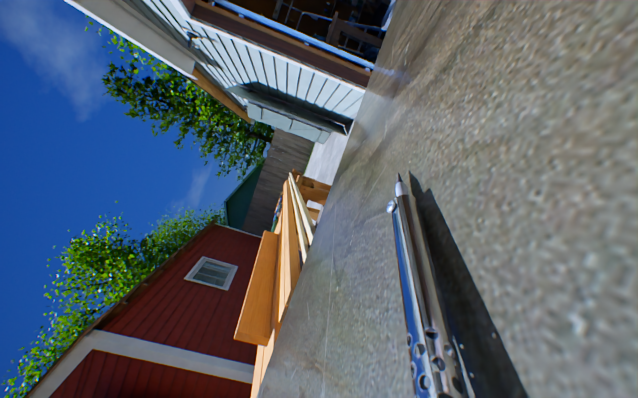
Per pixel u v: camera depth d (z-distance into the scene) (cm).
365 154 24.9
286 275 71.0
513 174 8.4
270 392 30.0
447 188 11.4
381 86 27.4
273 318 73.7
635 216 5.3
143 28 332.1
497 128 9.7
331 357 17.2
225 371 387.8
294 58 281.6
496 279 7.8
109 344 364.4
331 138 637.2
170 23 304.4
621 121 6.1
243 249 848.2
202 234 836.0
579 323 5.6
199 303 510.2
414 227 10.9
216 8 267.8
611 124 6.3
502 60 10.7
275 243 145.5
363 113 31.2
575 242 6.2
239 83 490.5
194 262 659.8
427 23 20.4
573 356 5.5
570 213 6.5
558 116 7.6
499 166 9.1
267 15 419.9
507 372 6.7
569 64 7.8
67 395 366.3
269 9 419.4
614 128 6.2
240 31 272.6
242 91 460.7
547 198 7.1
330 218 29.8
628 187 5.6
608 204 5.8
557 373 5.7
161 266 560.6
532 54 9.3
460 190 10.6
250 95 456.0
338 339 17.1
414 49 21.4
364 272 16.6
